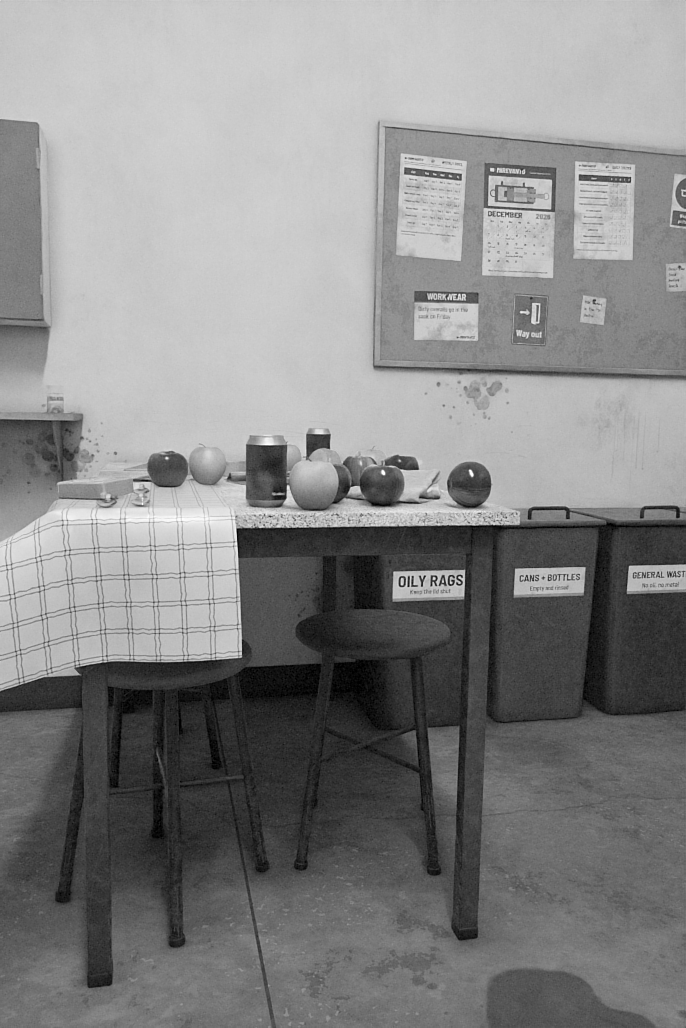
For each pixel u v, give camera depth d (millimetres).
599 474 2748
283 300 2451
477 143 2505
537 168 2555
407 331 2529
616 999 1261
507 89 2521
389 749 2195
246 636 2552
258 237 2413
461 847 1379
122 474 1792
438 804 1888
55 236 2293
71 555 1139
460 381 2602
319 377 2503
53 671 1155
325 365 2503
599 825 1803
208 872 1590
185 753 2146
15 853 1646
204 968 1315
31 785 1946
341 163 2439
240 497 1430
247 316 2434
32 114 2243
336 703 2540
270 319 2450
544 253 2594
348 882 1565
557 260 2607
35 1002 1232
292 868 1610
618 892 1548
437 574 2284
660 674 2492
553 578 2364
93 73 2264
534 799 1921
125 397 2387
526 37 2514
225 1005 1233
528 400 2660
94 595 1160
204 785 1963
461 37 2471
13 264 2123
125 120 2296
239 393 2456
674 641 2485
